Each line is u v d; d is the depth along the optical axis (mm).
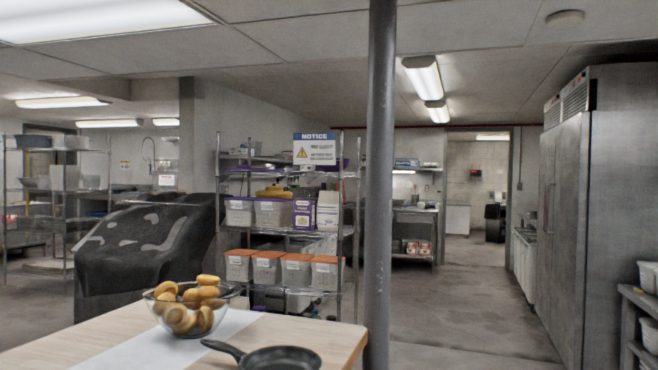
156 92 3562
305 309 4125
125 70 2534
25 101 4710
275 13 1589
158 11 1592
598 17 1571
